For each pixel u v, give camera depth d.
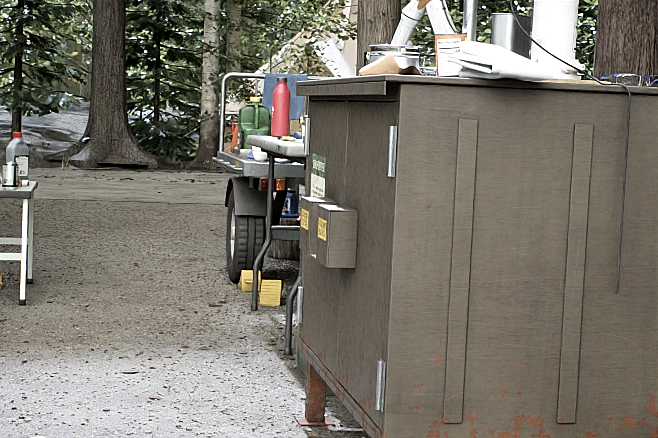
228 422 3.618
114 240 8.122
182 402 3.835
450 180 2.578
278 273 6.898
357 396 2.865
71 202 10.950
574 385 2.661
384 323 2.627
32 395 3.840
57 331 4.904
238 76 7.095
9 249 7.432
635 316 2.676
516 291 2.625
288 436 3.494
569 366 2.655
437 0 5.208
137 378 4.138
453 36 2.976
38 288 5.977
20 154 5.953
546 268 2.632
